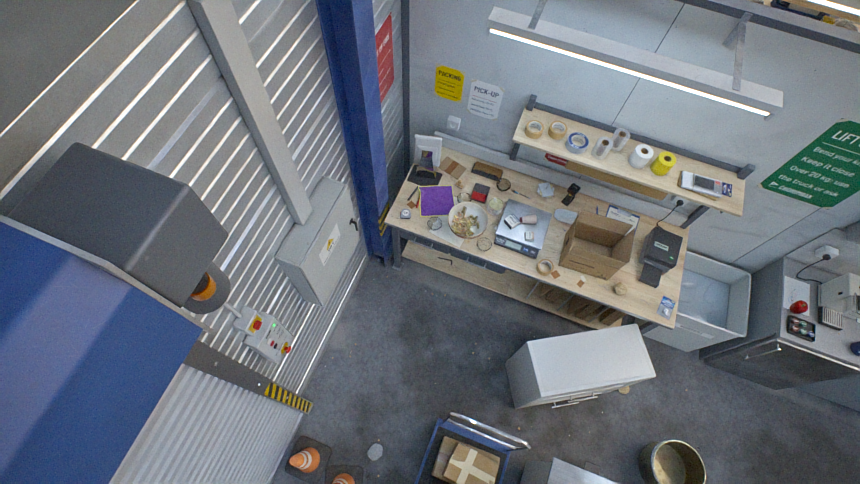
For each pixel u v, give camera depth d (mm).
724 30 1964
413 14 2524
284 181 1844
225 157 1498
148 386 836
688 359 3623
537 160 3183
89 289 664
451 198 3170
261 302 2157
